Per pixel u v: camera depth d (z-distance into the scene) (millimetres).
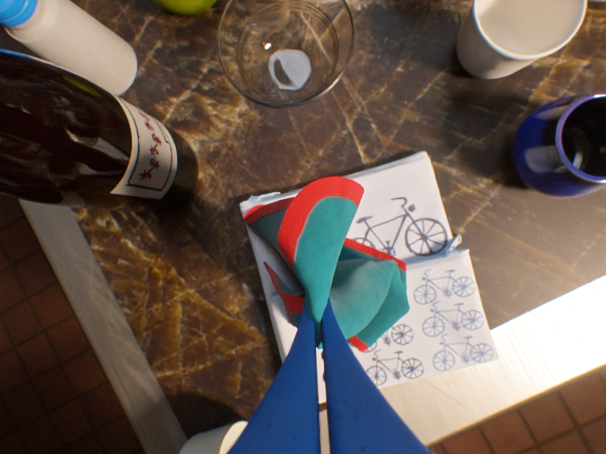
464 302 259
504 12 257
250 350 294
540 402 1125
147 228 302
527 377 274
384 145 281
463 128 275
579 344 270
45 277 1286
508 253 273
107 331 308
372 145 282
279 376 81
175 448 303
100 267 306
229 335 296
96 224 306
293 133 288
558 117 216
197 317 298
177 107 298
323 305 101
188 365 299
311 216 105
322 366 272
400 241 273
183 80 297
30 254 1291
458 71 275
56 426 1289
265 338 293
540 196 271
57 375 1286
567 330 271
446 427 281
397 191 271
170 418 303
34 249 1289
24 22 210
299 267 101
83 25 240
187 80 297
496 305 275
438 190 271
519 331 274
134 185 205
